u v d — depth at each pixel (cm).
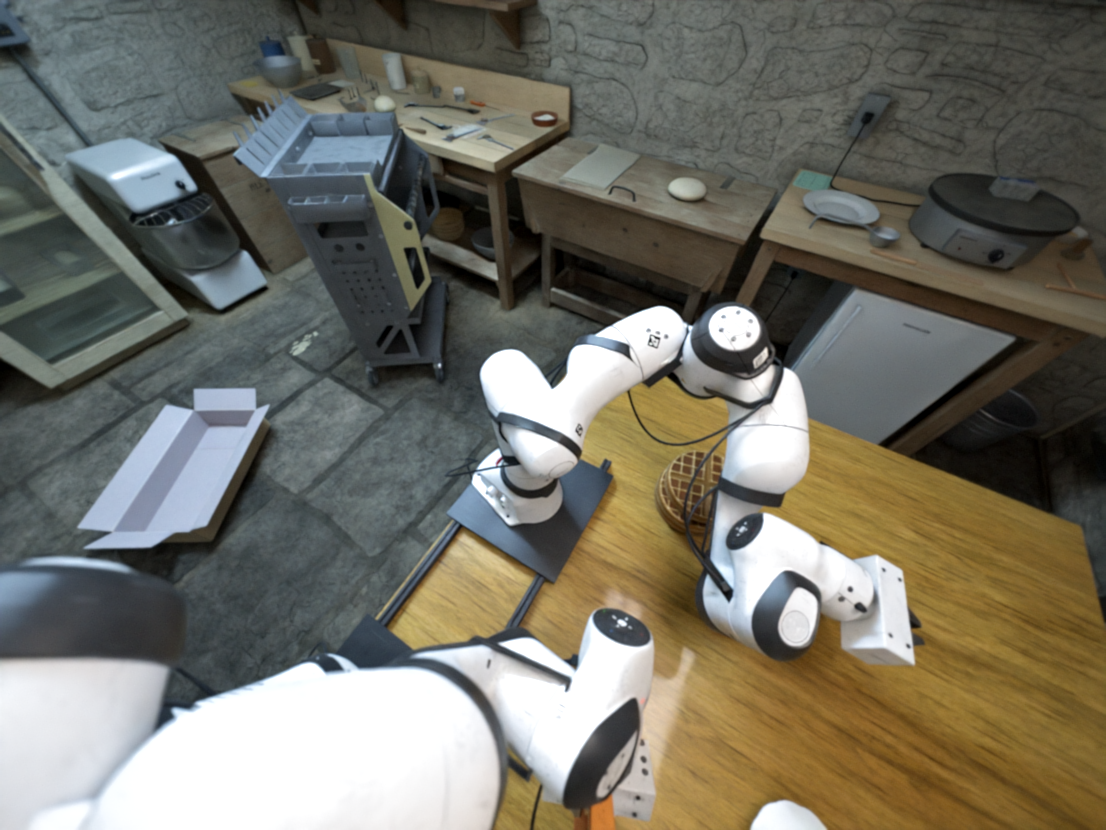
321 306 251.6
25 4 179.0
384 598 147.9
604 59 186.4
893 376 157.3
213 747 13.8
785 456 53.9
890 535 90.3
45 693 14.4
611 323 233.4
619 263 202.0
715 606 57.4
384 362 202.0
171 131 235.9
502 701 39.5
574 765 34.1
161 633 18.2
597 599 81.2
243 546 158.8
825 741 68.0
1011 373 133.9
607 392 62.0
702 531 83.5
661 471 99.6
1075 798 64.1
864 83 147.7
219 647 137.7
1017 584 84.1
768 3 146.8
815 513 93.3
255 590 148.9
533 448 56.9
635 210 165.8
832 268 142.7
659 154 202.1
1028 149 136.9
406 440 190.5
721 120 178.3
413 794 16.9
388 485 176.1
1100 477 148.6
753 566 52.1
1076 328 115.4
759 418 56.2
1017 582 84.4
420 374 216.9
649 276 197.7
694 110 181.0
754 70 161.4
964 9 125.0
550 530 87.2
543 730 36.4
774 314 226.1
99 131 212.5
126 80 212.4
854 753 67.1
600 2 172.9
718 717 69.8
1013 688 72.9
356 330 187.7
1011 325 126.4
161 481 169.0
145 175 191.8
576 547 87.7
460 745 20.2
